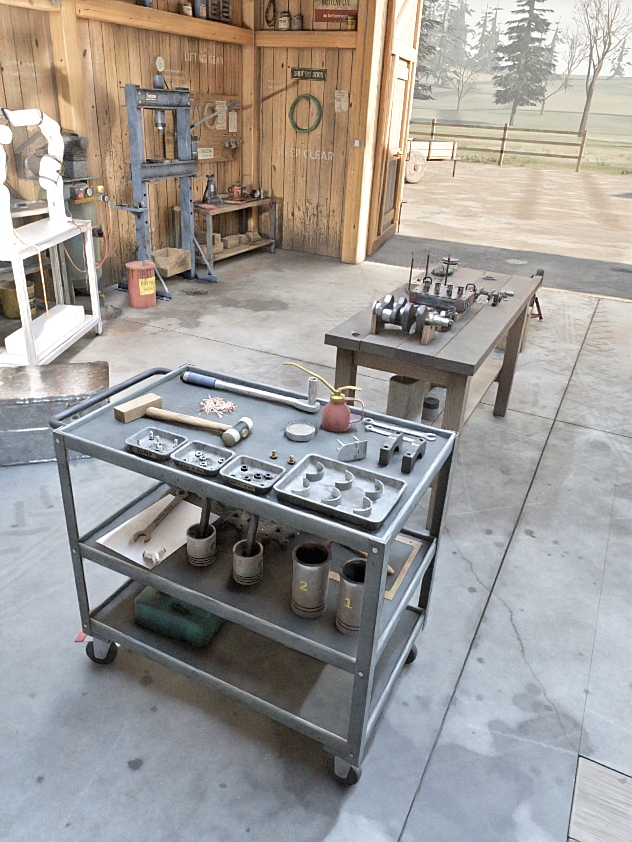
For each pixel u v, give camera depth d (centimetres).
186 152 564.9
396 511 139.9
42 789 163.5
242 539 184.4
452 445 169.2
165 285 553.7
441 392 330.3
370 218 722.6
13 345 381.8
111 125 540.5
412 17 757.6
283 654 182.8
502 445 343.4
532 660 209.9
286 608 160.4
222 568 172.7
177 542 181.6
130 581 205.5
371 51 616.7
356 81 633.6
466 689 198.1
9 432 293.2
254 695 169.8
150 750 174.6
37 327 401.2
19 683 192.0
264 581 168.9
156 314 515.9
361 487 147.1
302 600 155.7
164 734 179.2
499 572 249.0
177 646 183.5
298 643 150.3
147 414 173.1
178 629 183.9
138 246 549.6
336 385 264.3
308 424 171.3
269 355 446.3
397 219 884.7
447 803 165.4
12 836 152.9
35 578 233.2
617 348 496.2
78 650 204.4
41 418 295.2
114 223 570.8
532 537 270.5
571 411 387.0
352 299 583.0
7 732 177.3
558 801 167.3
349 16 619.6
